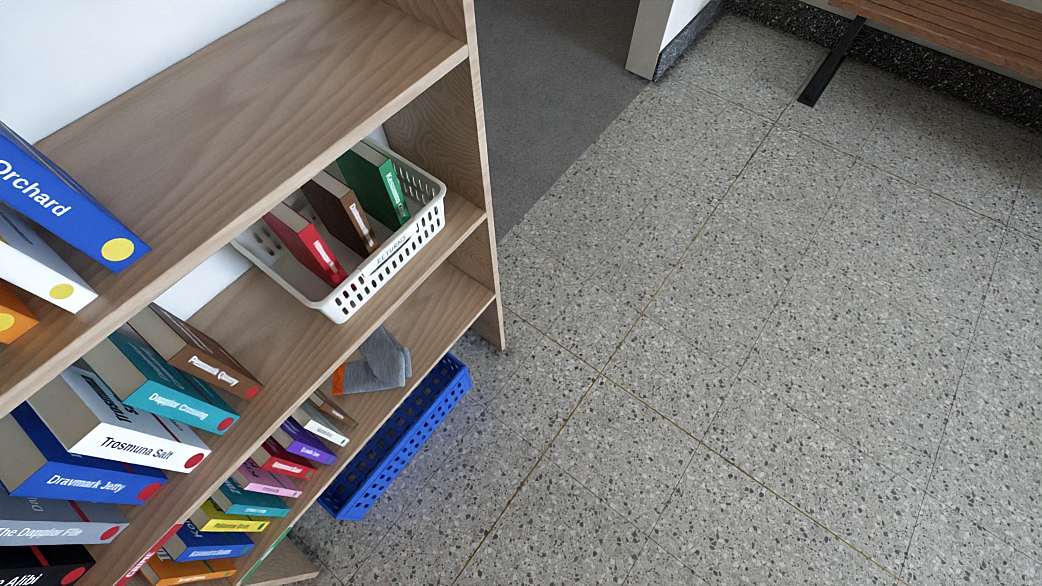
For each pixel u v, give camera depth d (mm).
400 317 1139
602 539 1278
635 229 1786
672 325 1592
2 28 425
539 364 1521
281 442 795
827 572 1244
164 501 630
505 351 1542
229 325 756
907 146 2009
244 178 465
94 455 504
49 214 345
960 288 1669
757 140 2021
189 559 743
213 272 754
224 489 769
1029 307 1634
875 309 1626
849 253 1739
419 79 539
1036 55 1618
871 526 1298
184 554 724
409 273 806
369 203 811
